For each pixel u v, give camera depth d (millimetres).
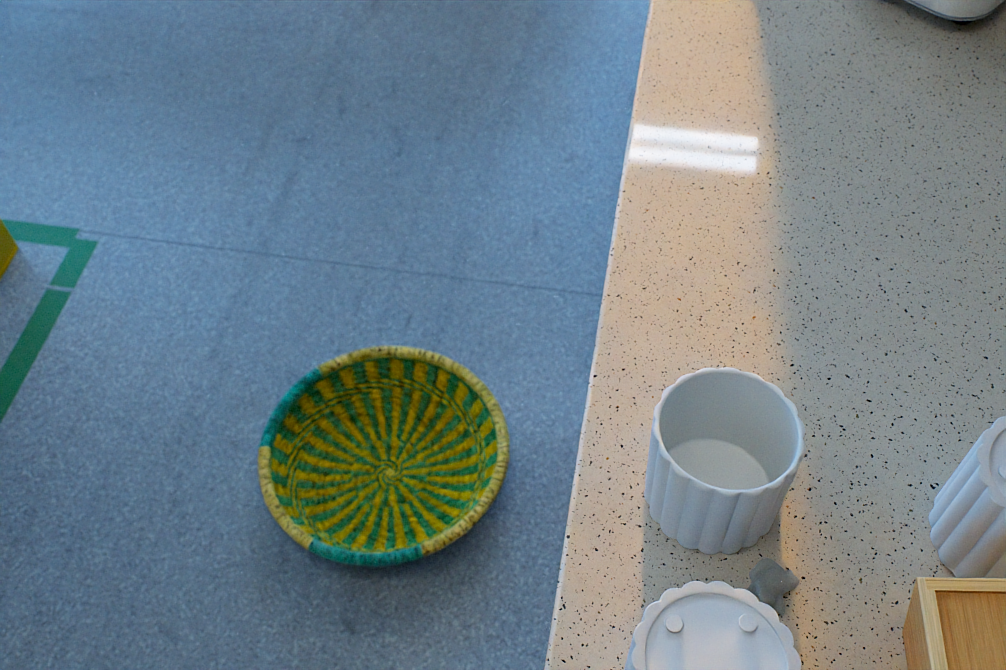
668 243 816
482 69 2316
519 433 1764
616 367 749
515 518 1672
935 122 883
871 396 727
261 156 2178
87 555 1661
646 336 764
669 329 767
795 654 539
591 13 2416
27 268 2018
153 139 2218
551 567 1621
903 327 761
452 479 1704
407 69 2325
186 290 1973
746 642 544
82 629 1591
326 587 1615
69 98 2301
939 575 650
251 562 1644
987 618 551
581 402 1796
